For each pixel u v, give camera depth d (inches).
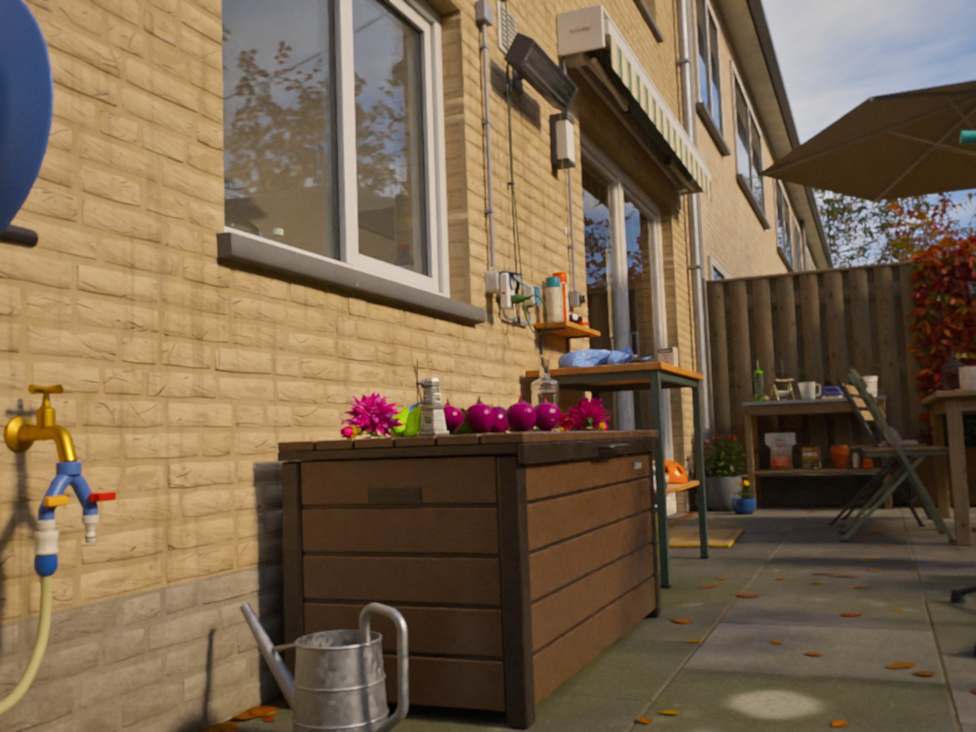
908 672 87.31
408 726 76.31
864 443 281.96
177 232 77.86
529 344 156.01
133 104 74.07
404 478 79.64
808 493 287.37
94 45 70.57
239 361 84.25
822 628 107.99
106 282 70.19
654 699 81.59
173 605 74.53
